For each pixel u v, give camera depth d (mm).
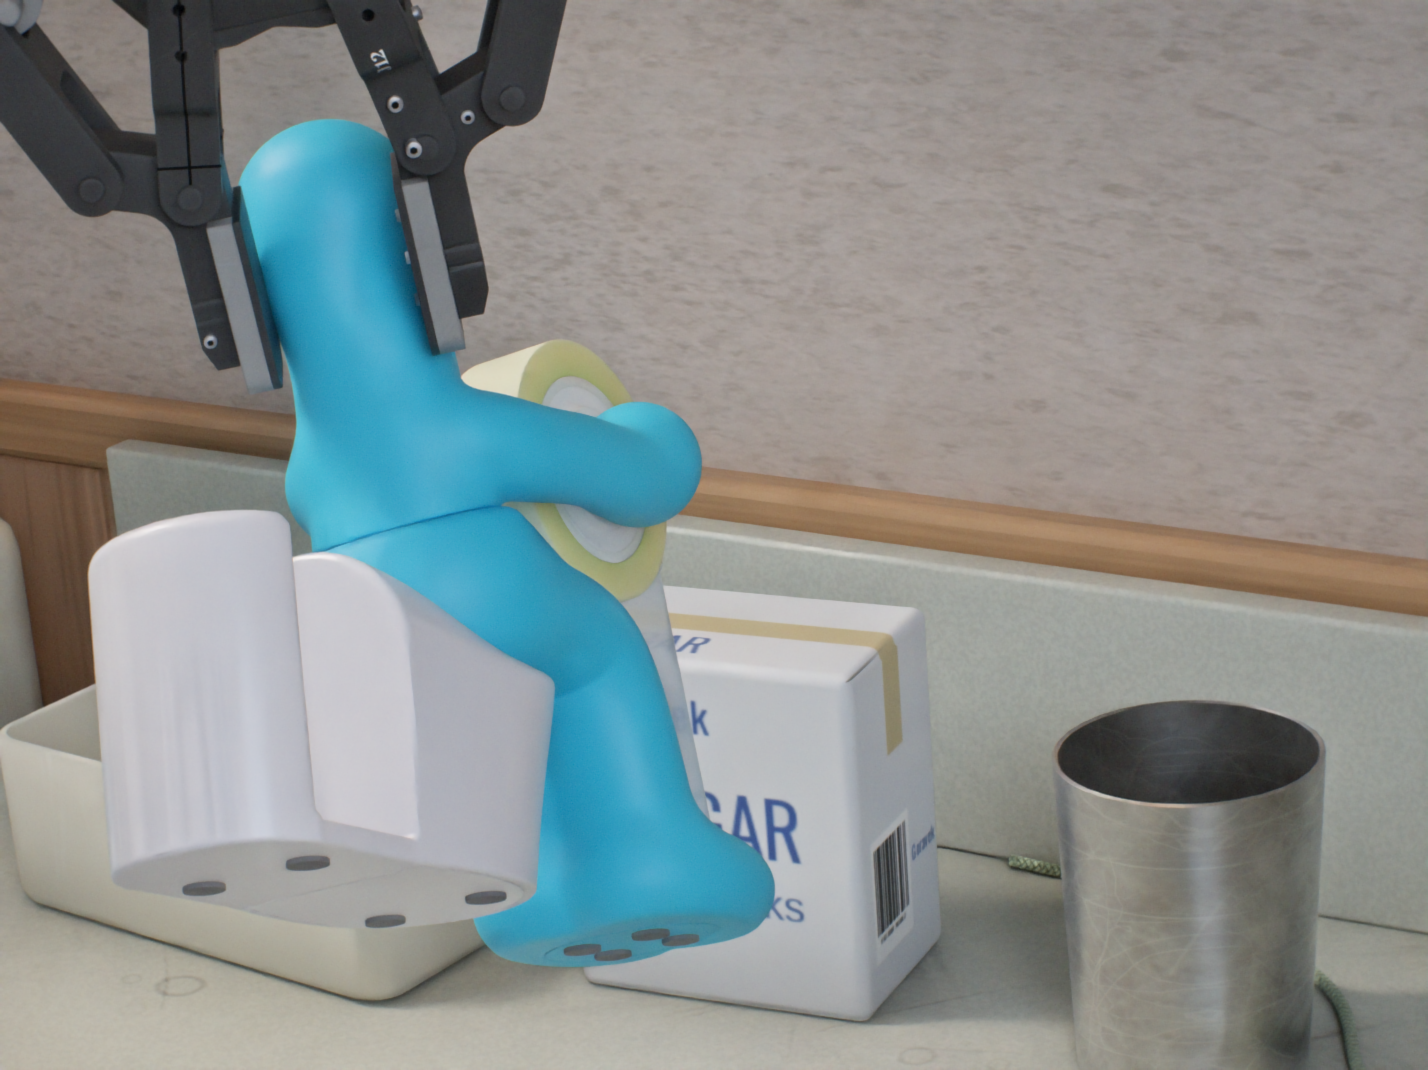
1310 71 869
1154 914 801
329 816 619
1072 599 928
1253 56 877
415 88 631
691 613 897
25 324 1165
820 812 860
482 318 1050
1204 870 794
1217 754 852
